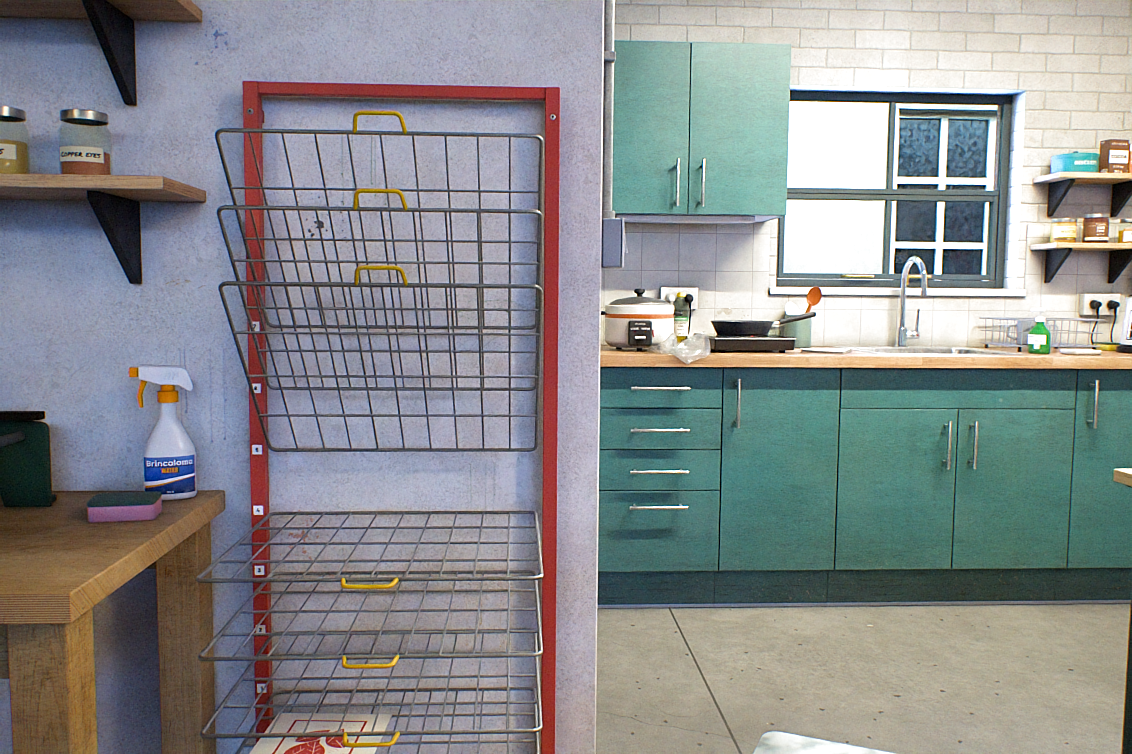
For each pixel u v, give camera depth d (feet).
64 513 4.798
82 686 3.769
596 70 5.320
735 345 10.837
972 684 8.848
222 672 5.501
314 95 5.119
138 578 5.428
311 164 5.281
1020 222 12.532
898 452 10.743
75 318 5.284
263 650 5.046
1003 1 12.270
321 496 5.443
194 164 5.247
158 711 5.500
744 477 10.672
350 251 5.333
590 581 5.571
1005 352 11.301
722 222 11.448
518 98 5.157
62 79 5.171
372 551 5.487
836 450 10.702
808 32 12.170
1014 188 12.654
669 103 11.176
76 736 3.719
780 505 10.722
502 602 5.554
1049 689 8.749
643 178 11.235
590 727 5.648
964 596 11.156
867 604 11.094
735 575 10.985
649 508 10.497
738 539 10.730
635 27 12.048
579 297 5.424
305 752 4.592
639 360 10.361
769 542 10.753
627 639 9.935
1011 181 12.731
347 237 5.326
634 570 10.696
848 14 12.178
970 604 11.162
